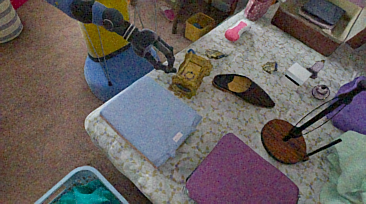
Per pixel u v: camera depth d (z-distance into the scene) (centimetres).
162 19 195.0
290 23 107.8
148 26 185.2
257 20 116.2
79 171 83.0
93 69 123.4
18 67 136.8
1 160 101.3
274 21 113.4
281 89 85.8
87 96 132.1
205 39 98.1
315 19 123.9
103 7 61.0
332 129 77.4
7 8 138.0
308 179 63.8
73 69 143.2
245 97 74.8
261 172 54.7
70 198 81.4
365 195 50.1
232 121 72.3
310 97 86.0
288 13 105.4
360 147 60.8
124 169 59.6
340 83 94.9
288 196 52.6
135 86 67.8
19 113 117.7
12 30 147.0
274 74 90.8
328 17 120.2
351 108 78.9
